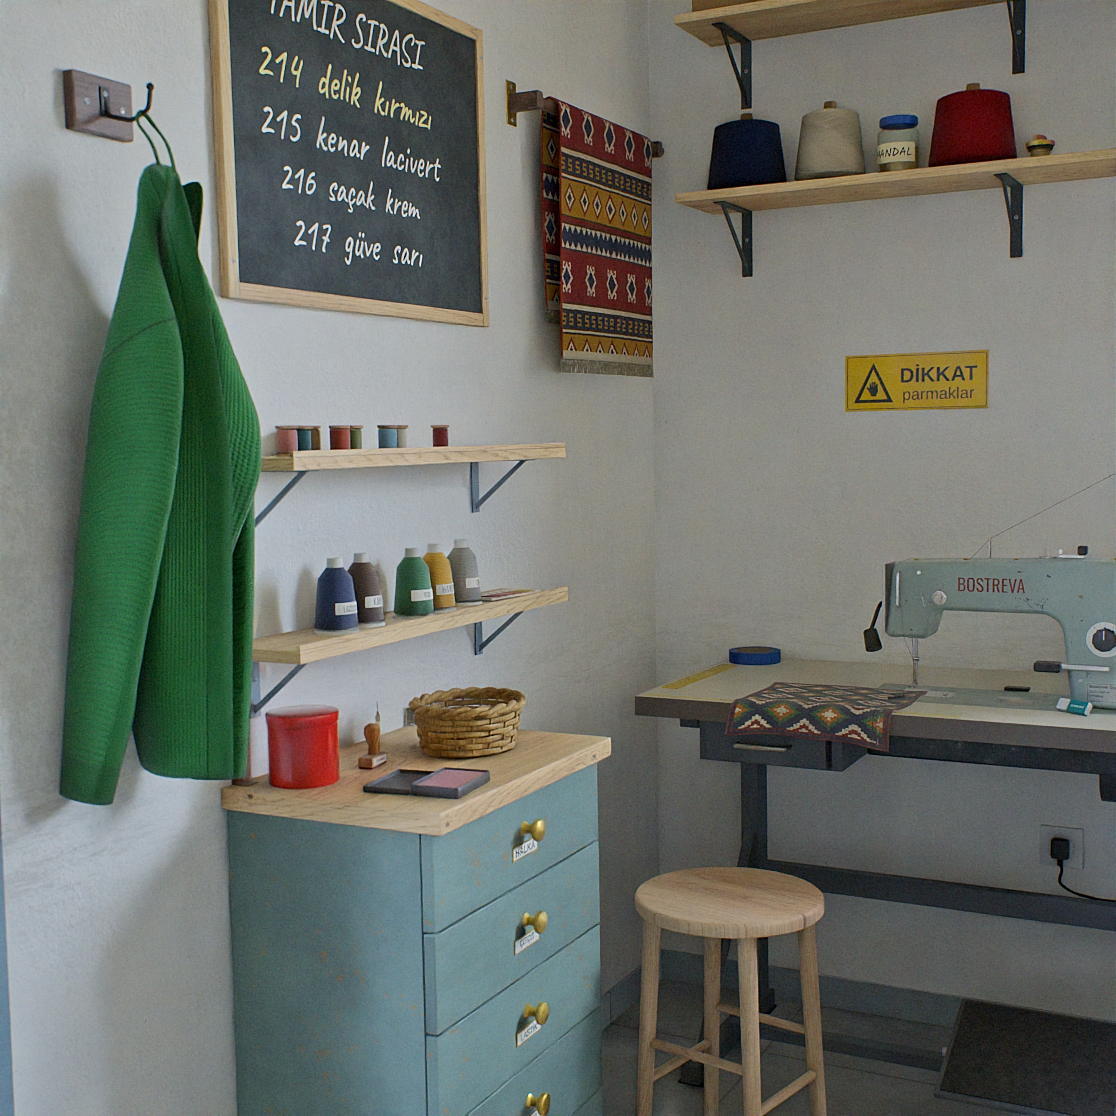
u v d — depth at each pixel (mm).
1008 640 3053
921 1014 3195
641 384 3314
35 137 1743
